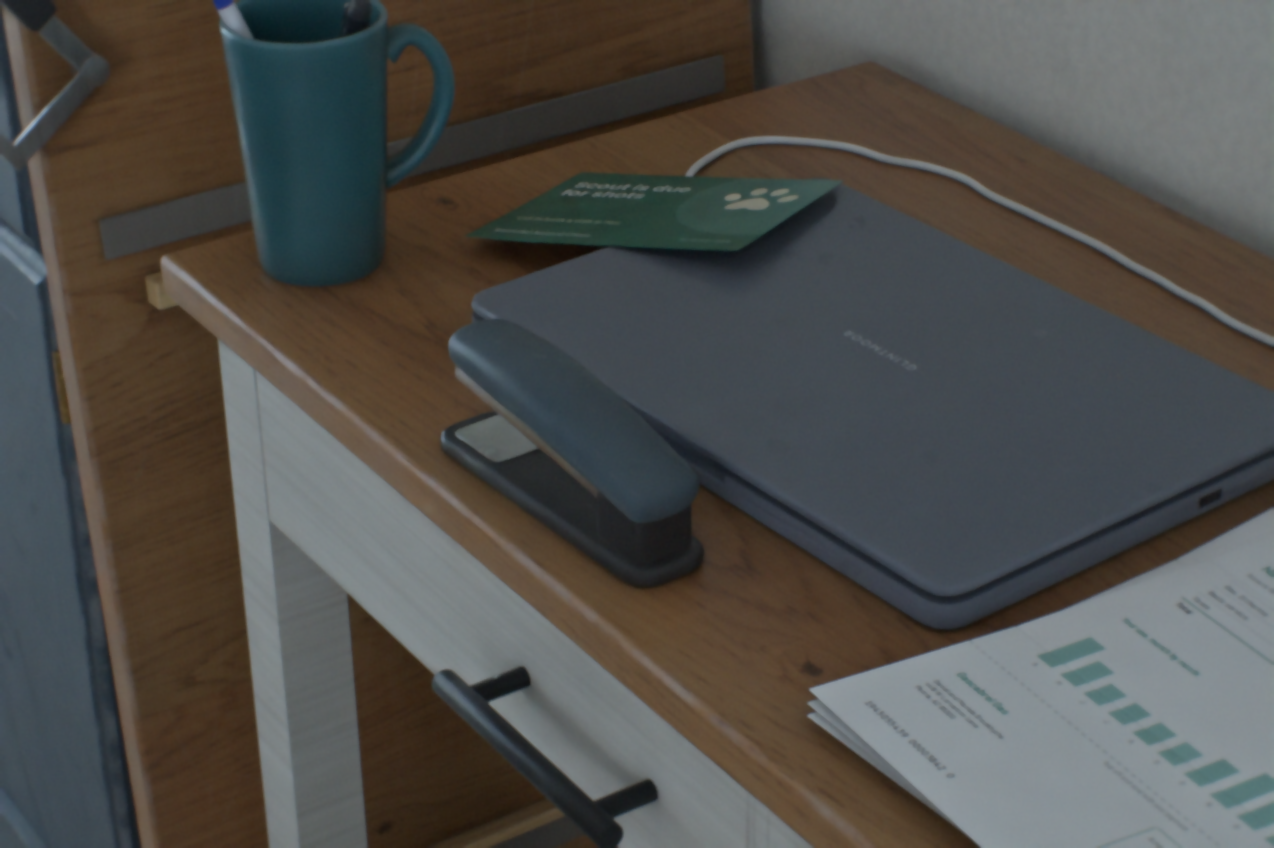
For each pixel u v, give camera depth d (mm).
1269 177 1336
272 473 1341
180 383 1508
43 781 1833
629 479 1061
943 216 1367
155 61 1438
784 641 1039
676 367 1186
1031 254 1327
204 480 1536
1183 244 1334
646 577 1069
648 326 1220
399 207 1386
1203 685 999
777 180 1357
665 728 1065
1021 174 1409
